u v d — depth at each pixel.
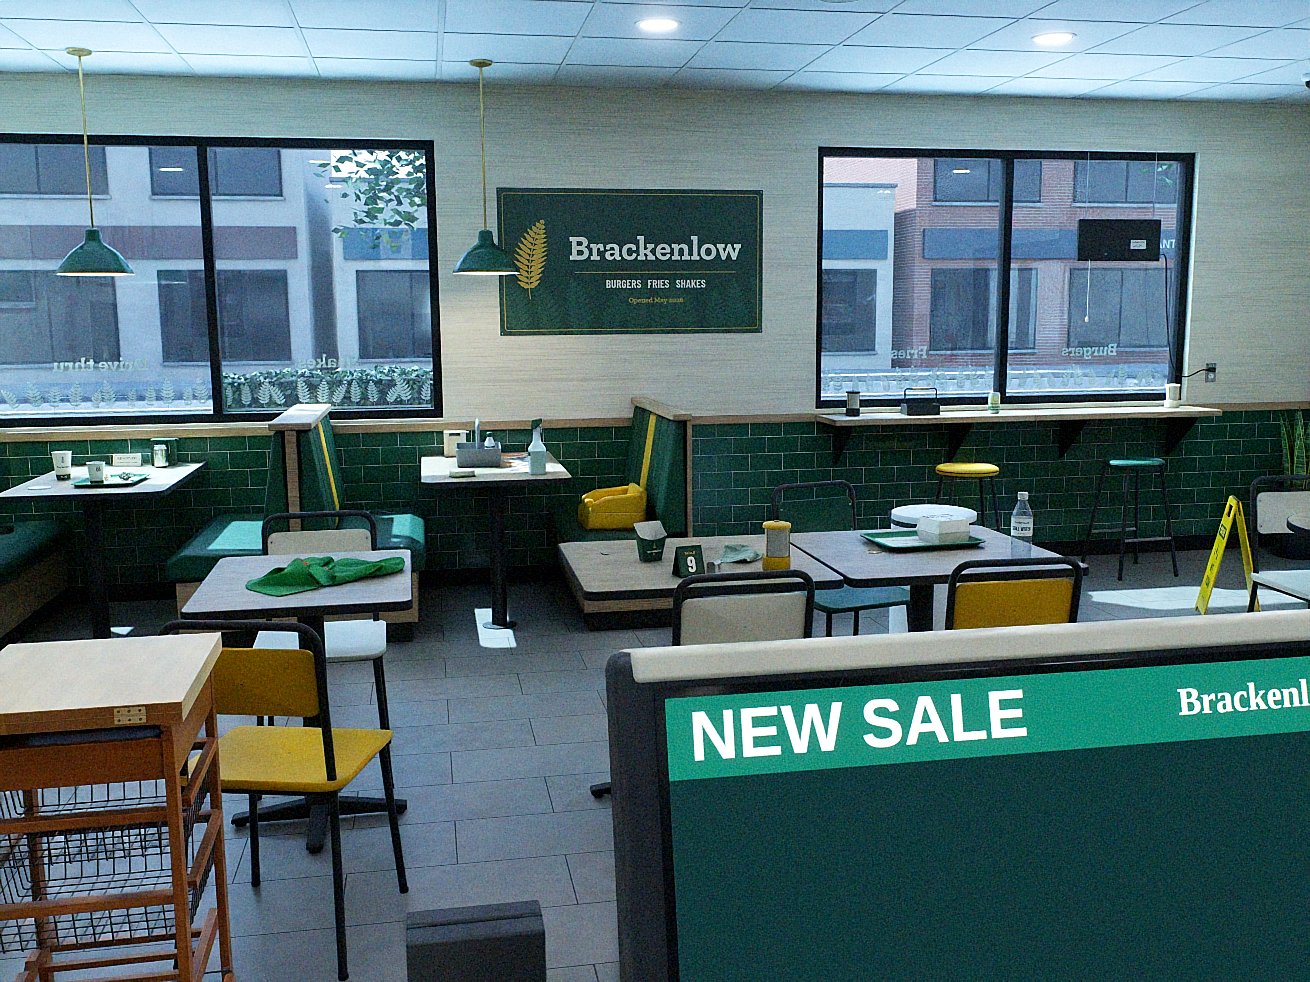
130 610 6.382
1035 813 0.487
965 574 3.566
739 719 0.470
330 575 3.539
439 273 6.641
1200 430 7.612
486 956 0.739
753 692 0.473
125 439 6.462
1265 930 0.500
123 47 5.584
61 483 5.710
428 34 5.381
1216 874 0.498
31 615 5.982
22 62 5.889
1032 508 7.480
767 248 6.952
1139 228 7.310
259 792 2.805
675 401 6.983
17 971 2.851
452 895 3.207
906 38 5.543
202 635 2.514
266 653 2.701
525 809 3.761
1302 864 0.506
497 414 6.809
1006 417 6.981
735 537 4.174
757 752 0.470
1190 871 0.497
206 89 6.294
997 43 5.663
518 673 5.195
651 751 0.464
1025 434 7.400
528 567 6.958
